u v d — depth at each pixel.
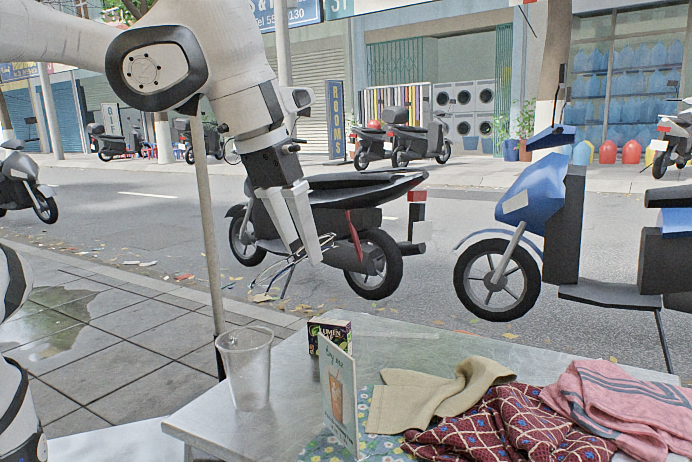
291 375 0.884
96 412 1.749
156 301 2.818
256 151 0.600
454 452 0.641
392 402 0.777
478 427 0.653
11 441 0.614
